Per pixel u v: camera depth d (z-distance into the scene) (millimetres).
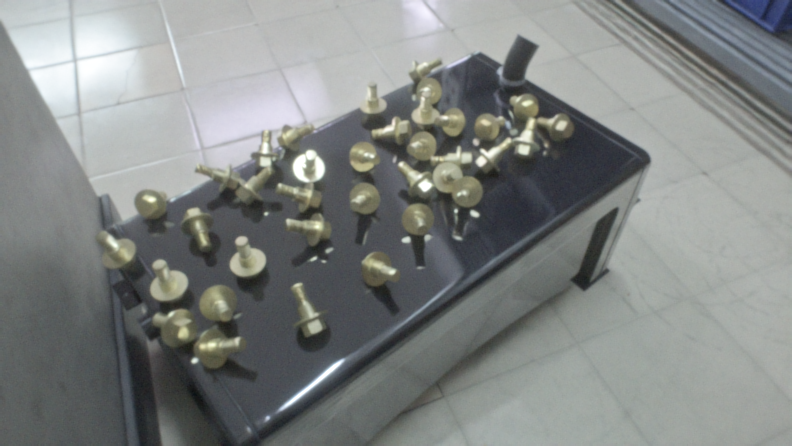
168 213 636
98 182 1002
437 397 739
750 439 702
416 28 1342
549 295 793
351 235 615
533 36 1318
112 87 1188
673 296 842
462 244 606
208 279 576
